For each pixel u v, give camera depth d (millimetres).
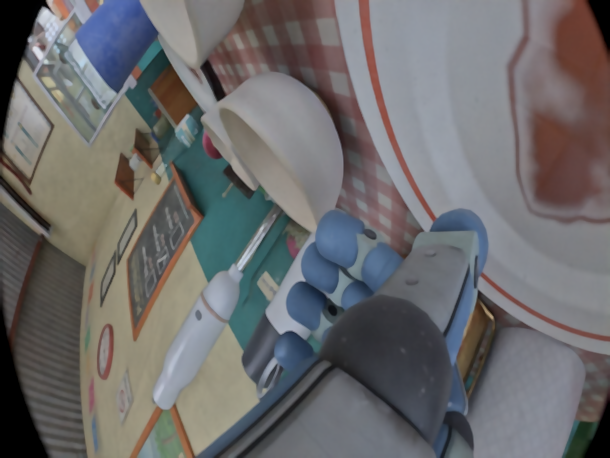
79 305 1251
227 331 592
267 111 110
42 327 652
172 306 721
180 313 690
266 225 320
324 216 73
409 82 75
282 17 114
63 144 1062
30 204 800
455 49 58
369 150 153
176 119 1517
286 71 157
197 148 1200
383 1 56
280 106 113
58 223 1191
